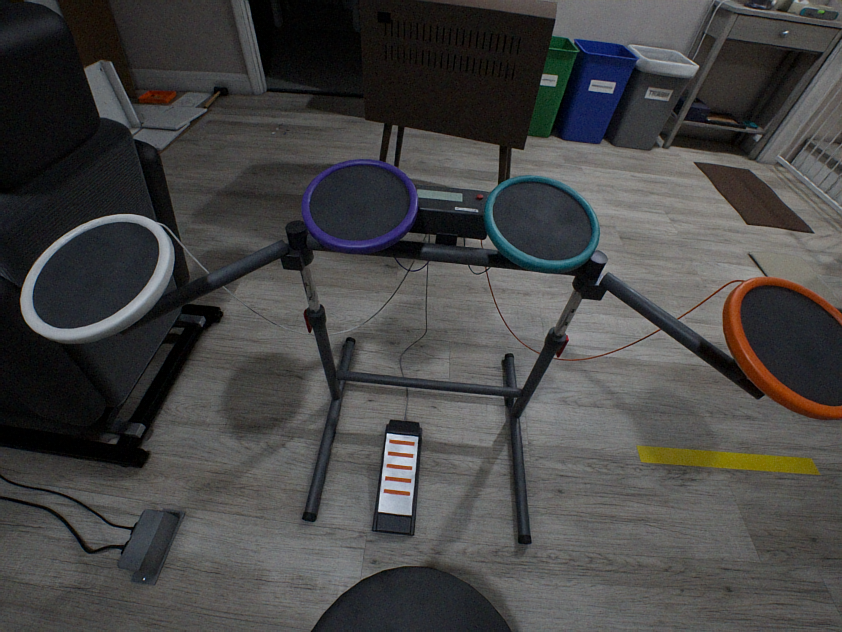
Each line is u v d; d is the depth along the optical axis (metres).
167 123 2.236
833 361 0.420
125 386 0.896
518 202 0.586
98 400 0.803
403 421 1.040
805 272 1.623
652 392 1.190
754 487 0.995
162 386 1.058
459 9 1.179
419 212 0.630
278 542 0.863
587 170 2.174
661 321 0.578
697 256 1.687
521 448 1.019
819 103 2.089
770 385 0.402
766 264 1.651
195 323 1.191
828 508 0.962
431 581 0.475
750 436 1.098
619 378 1.220
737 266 1.656
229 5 2.304
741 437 1.095
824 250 1.790
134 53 2.548
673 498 0.970
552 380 1.204
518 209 0.579
